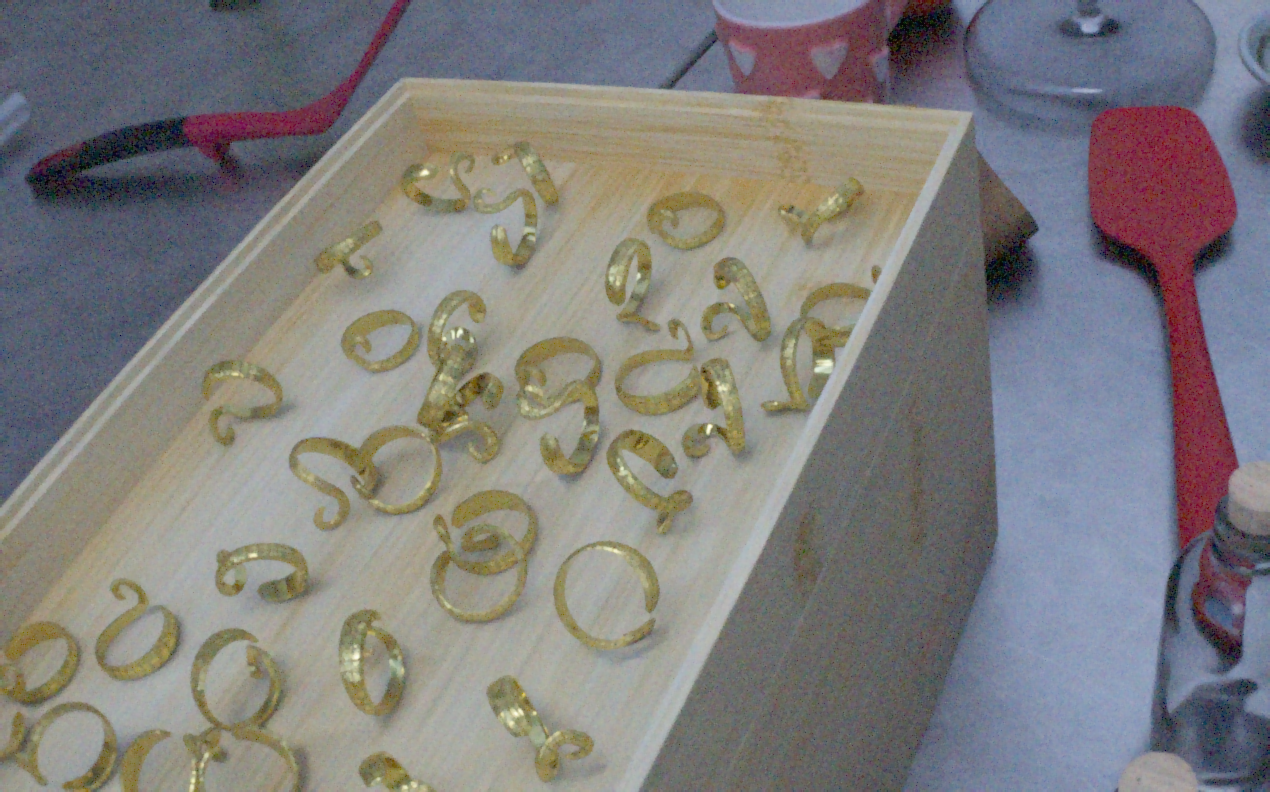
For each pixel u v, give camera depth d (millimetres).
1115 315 489
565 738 232
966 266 343
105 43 892
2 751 265
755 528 251
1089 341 482
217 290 348
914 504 330
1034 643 394
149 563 306
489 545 288
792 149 357
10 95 792
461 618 272
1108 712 371
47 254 689
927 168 343
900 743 356
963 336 350
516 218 379
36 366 612
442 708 260
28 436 573
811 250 342
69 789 255
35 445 567
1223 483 404
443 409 301
